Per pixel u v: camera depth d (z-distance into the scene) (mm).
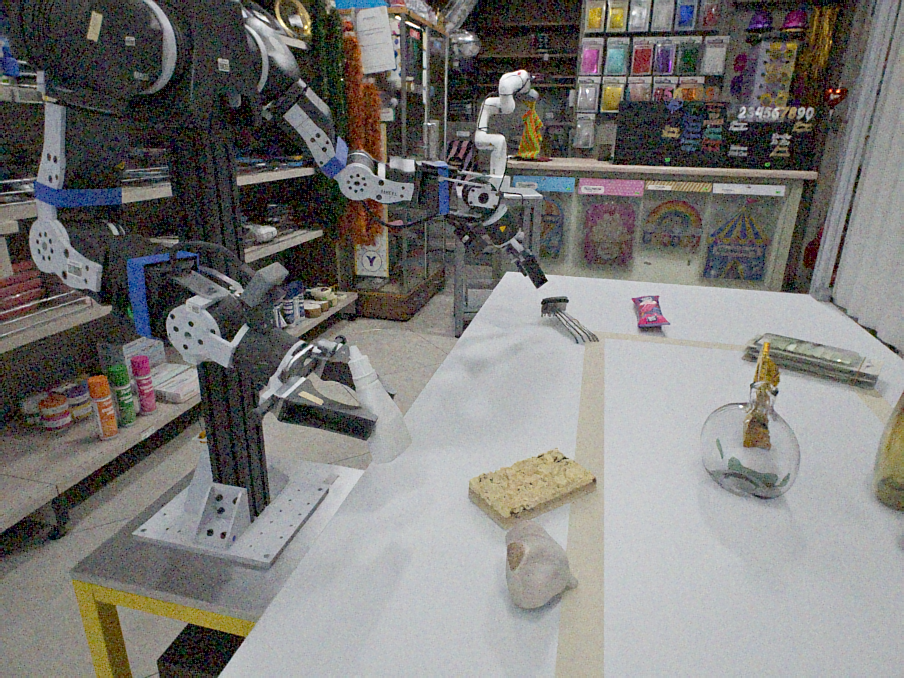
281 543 899
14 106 1806
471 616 467
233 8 729
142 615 1367
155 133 2372
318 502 1003
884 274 1140
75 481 1616
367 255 3332
